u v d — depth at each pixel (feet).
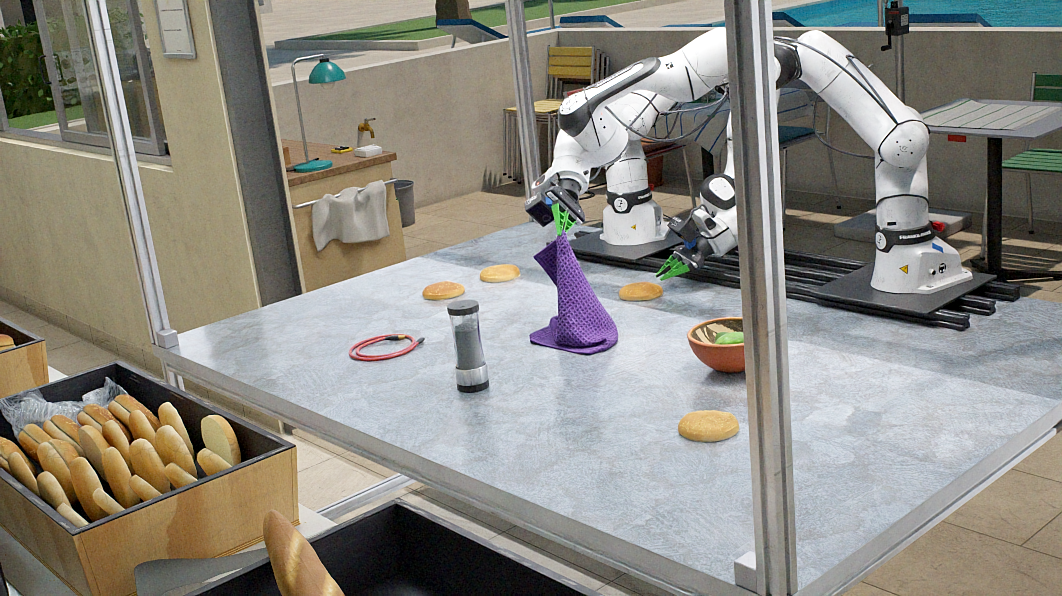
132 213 9.400
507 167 27.247
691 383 7.792
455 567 4.975
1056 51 19.134
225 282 14.812
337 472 13.558
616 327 8.784
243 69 13.681
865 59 21.816
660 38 25.360
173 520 5.591
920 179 8.578
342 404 8.084
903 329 8.307
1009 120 16.069
